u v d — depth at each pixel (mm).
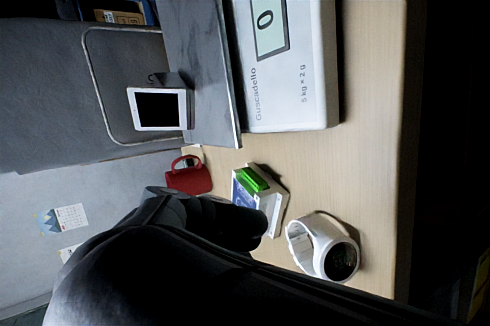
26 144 401
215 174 510
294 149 249
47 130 411
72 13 768
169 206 60
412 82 146
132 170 1921
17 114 388
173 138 512
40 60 391
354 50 162
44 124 407
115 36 439
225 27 207
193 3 239
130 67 459
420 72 149
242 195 308
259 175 293
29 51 383
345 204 205
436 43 522
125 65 454
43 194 1653
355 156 184
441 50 518
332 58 165
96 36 425
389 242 175
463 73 495
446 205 644
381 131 160
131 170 1917
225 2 216
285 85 188
